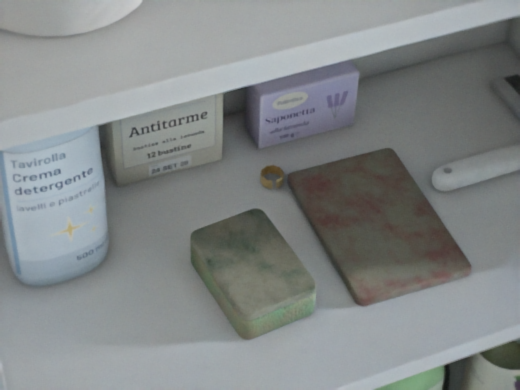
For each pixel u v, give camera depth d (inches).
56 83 23.85
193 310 36.53
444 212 39.78
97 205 35.69
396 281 37.15
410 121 42.87
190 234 38.71
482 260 38.35
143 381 34.65
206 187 40.22
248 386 34.65
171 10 25.63
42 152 33.08
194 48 24.76
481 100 43.80
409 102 43.59
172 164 40.34
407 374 35.80
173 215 39.27
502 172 40.69
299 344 35.77
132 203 39.58
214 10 25.68
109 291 36.94
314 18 25.60
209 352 35.45
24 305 36.45
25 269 36.21
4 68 24.11
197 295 36.95
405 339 36.04
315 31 25.29
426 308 36.90
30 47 24.60
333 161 40.80
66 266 36.53
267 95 39.95
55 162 33.53
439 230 38.72
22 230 34.97
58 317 36.17
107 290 36.97
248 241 36.87
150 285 37.16
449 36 44.92
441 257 37.91
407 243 38.27
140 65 24.32
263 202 39.82
